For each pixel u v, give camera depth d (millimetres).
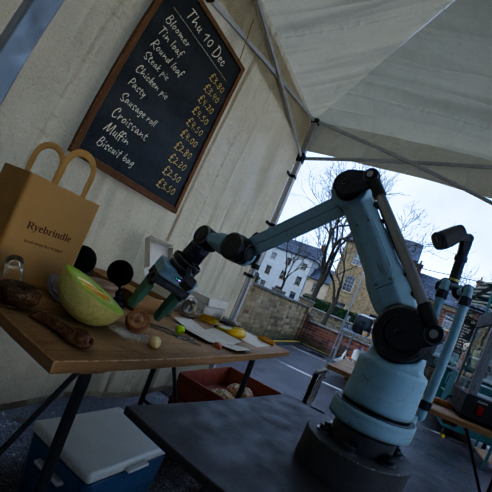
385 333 443
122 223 1408
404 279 480
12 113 892
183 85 1343
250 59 1731
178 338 918
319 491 370
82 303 629
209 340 1036
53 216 751
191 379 1717
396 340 431
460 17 1578
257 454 413
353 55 1981
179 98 1351
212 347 983
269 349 1355
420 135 2287
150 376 1576
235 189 2030
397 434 400
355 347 8592
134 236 1491
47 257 769
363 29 1763
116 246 1419
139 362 623
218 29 1380
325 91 2345
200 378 1982
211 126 1582
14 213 668
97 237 1314
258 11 1642
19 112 908
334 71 2137
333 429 453
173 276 753
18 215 675
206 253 773
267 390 2159
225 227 2084
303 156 2598
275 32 1859
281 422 563
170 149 1410
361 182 536
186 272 728
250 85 1809
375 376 430
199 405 501
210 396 1655
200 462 344
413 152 2347
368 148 2484
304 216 652
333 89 2318
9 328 506
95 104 1039
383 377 423
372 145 2425
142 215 1492
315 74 2176
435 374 578
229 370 2286
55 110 1002
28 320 550
